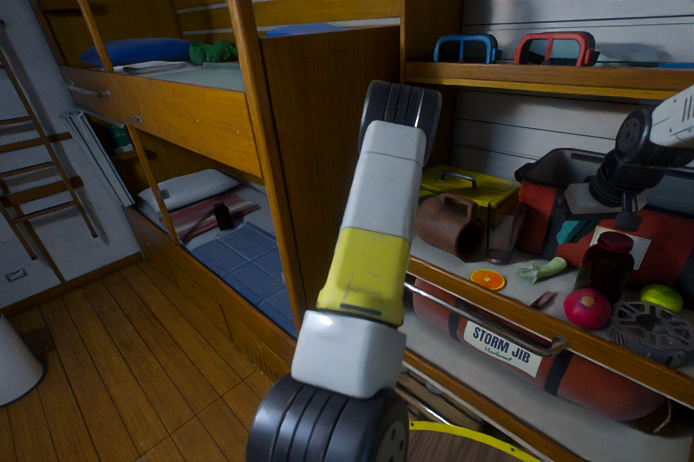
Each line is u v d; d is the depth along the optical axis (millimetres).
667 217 670
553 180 1019
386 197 395
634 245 726
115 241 2483
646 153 460
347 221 383
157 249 2175
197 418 1544
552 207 812
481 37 880
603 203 562
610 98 924
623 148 487
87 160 2218
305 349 337
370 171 409
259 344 1492
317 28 1334
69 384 1735
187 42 1978
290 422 304
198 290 1865
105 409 1607
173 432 1496
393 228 378
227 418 1535
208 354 1845
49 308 2235
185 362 1809
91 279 2446
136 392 1674
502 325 942
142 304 2216
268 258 1732
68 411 1609
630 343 621
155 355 1859
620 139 497
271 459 300
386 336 327
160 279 2430
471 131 1229
